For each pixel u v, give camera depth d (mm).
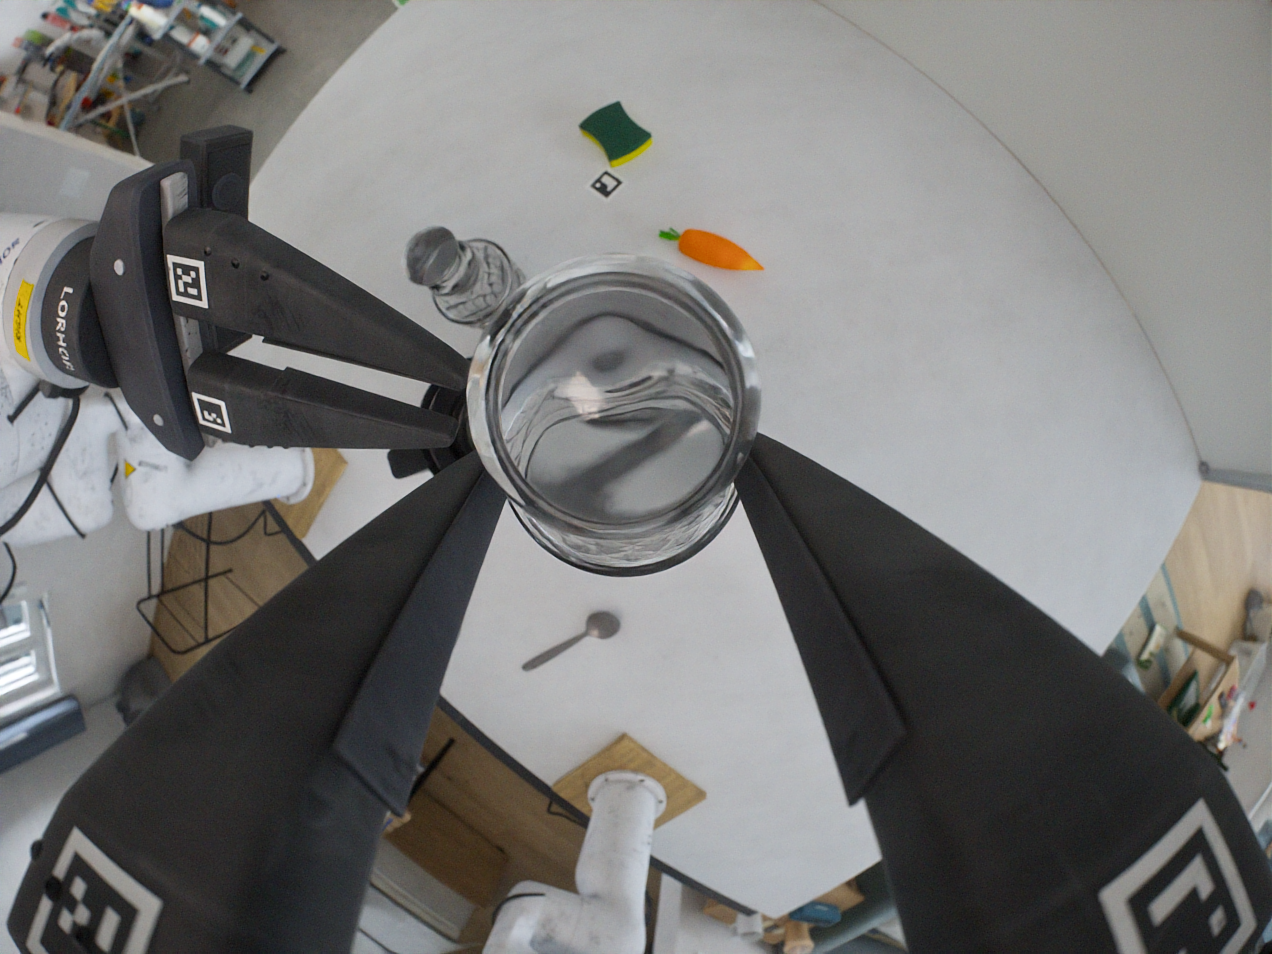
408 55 580
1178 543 1090
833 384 542
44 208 437
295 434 157
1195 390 372
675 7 510
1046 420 493
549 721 645
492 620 641
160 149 1742
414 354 138
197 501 436
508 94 564
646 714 620
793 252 533
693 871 641
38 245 68
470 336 606
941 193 487
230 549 1783
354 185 615
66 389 117
